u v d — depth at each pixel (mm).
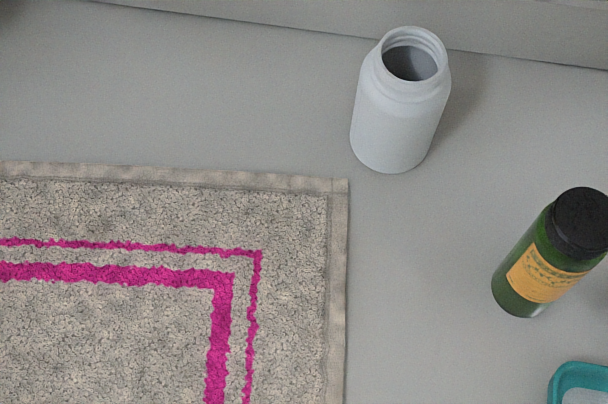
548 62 480
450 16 450
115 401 380
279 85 466
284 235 420
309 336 397
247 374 388
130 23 481
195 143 447
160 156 443
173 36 478
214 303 403
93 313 398
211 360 390
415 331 404
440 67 382
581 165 450
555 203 329
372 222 430
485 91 469
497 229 431
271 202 428
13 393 380
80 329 394
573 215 327
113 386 383
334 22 470
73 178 430
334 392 386
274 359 391
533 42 461
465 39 468
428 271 419
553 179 445
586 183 445
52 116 451
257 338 396
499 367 398
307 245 418
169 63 470
